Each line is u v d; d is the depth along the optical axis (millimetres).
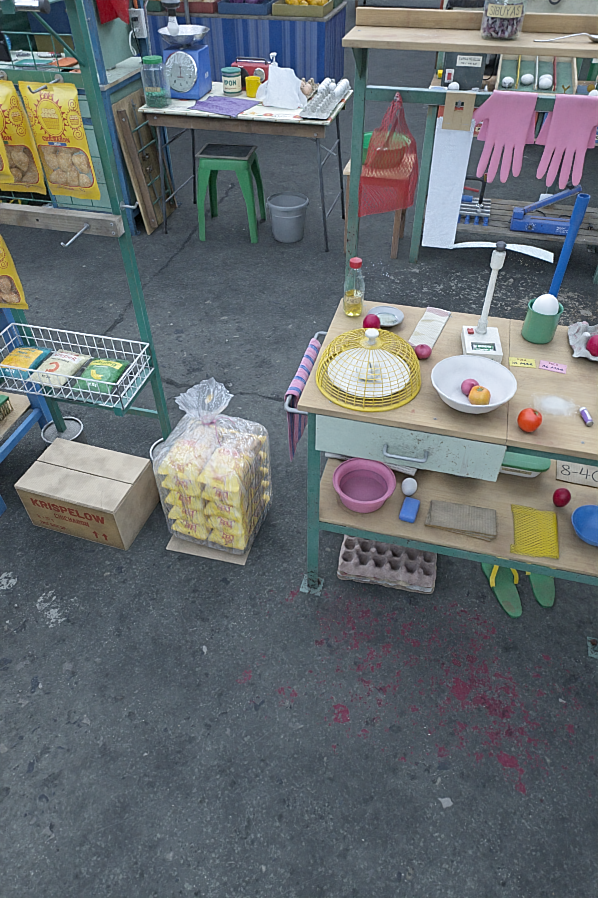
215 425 1711
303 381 1521
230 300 3093
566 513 1618
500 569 1881
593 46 1079
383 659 1685
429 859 1344
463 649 1704
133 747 1522
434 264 3350
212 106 3134
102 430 2385
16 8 1048
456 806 1420
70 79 1303
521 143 1292
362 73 1287
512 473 1713
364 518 1613
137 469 1951
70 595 1843
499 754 1502
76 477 1928
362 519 1611
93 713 1585
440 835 1378
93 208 3598
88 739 1537
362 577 1835
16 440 2095
